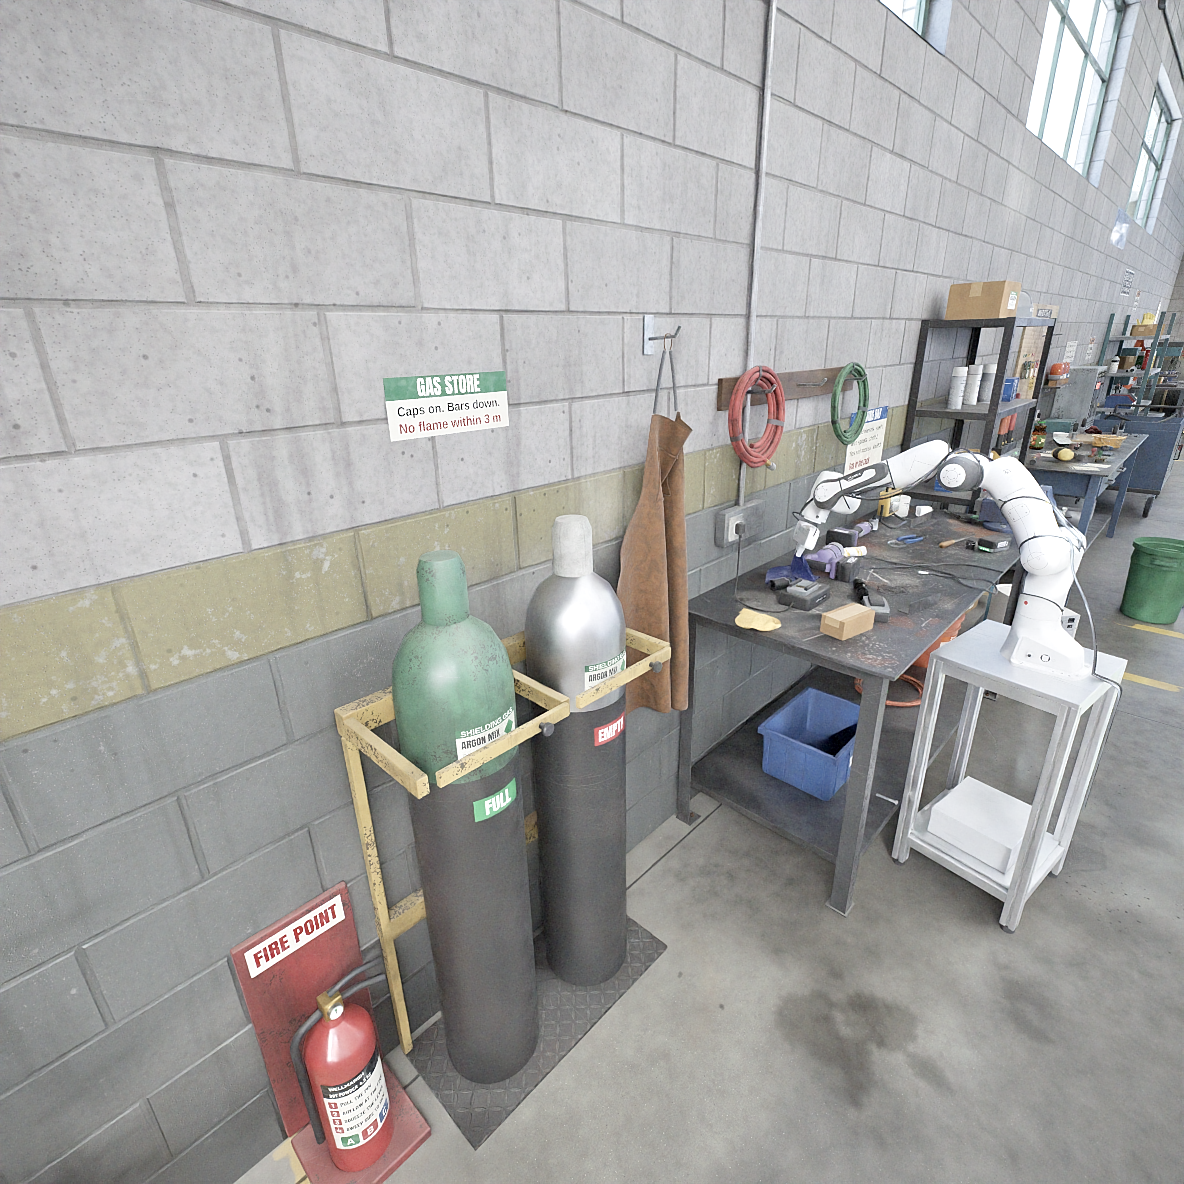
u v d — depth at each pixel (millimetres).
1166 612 3951
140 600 1021
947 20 2575
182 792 1141
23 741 956
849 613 1899
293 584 1192
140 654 1040
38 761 974
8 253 823
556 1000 1784
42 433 888
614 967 1826
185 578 1059
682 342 1842
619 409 1720
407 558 1356
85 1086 1138
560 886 1692
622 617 1499
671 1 1513
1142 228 7208
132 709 1049
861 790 1869
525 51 1275
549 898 1744
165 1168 1287
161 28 877
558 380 1539
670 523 1905
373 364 1203
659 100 1560
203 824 1178
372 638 1340
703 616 2055
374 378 1211
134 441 966
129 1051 1179
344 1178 1398
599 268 1549
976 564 2456
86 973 1098
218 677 1135
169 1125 1271
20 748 954
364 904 1491
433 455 1345
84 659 986
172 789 1124
